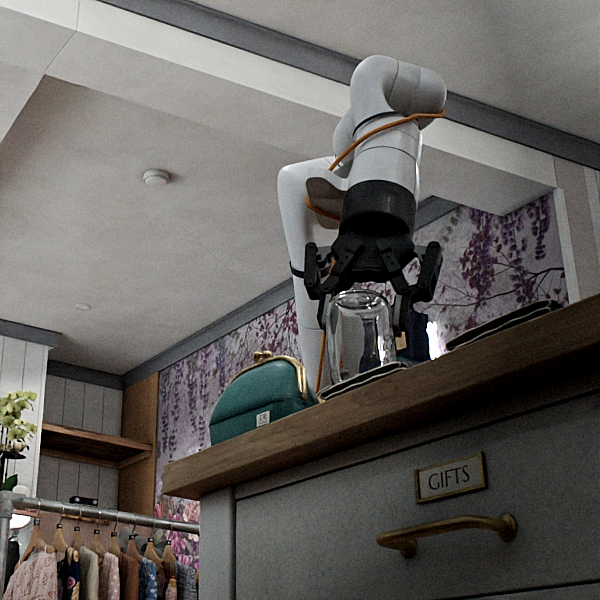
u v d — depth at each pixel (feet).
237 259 17.635
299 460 3.191
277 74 12.228
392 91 4.023
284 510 3.235
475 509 2.533
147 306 19.760
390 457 2.854
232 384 3.725
